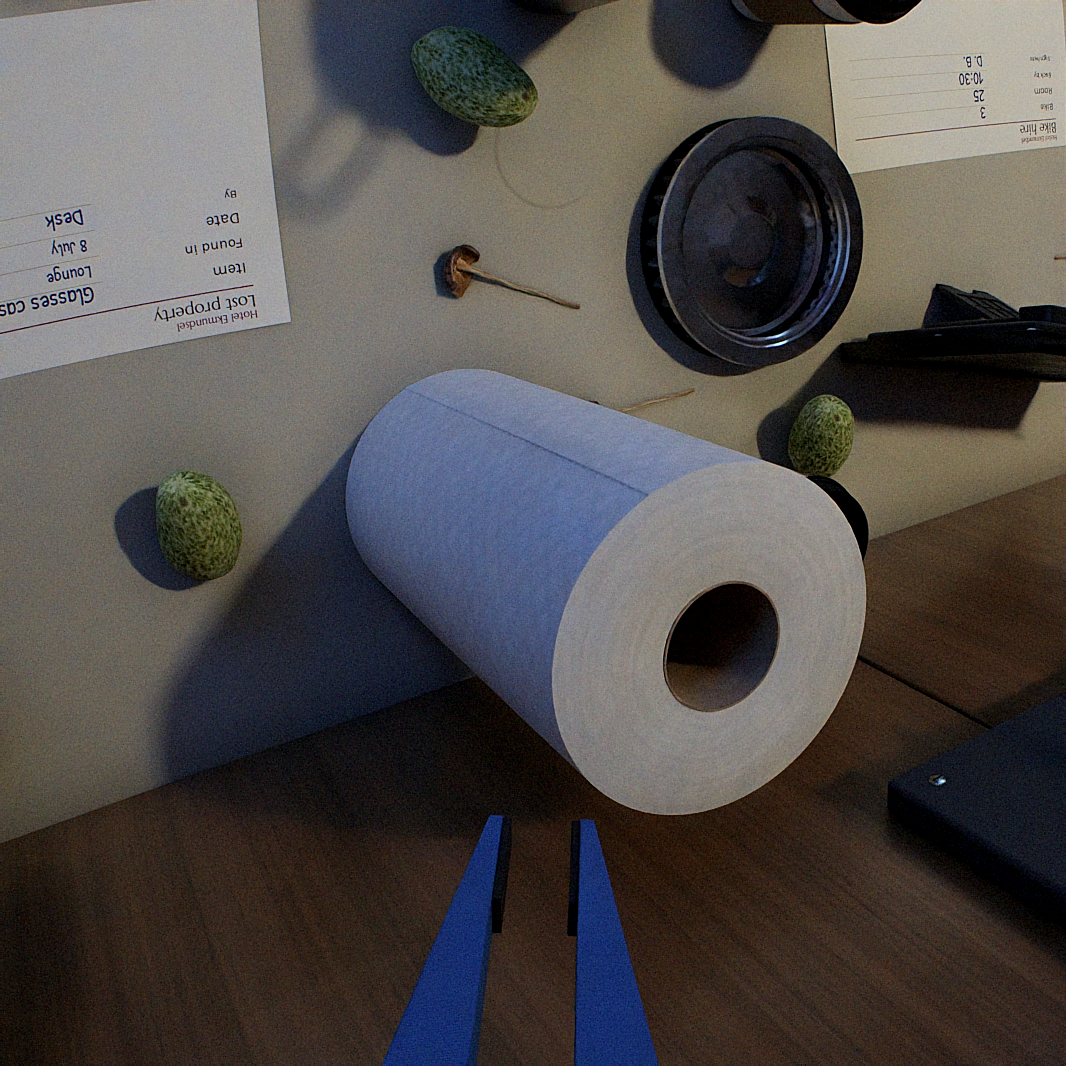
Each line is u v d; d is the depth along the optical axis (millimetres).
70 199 381
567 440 371
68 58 359
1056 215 690
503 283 498
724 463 327
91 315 403
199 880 418
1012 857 370
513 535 349
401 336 483
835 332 621
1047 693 499
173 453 443
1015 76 629
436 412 448
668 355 566
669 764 356
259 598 487
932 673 526
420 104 448
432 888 406
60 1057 326
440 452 418
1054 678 511
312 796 470
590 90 489
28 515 415
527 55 466
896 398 665
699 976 353
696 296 561
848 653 385
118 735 469
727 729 365
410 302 480
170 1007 350
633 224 527
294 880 415
